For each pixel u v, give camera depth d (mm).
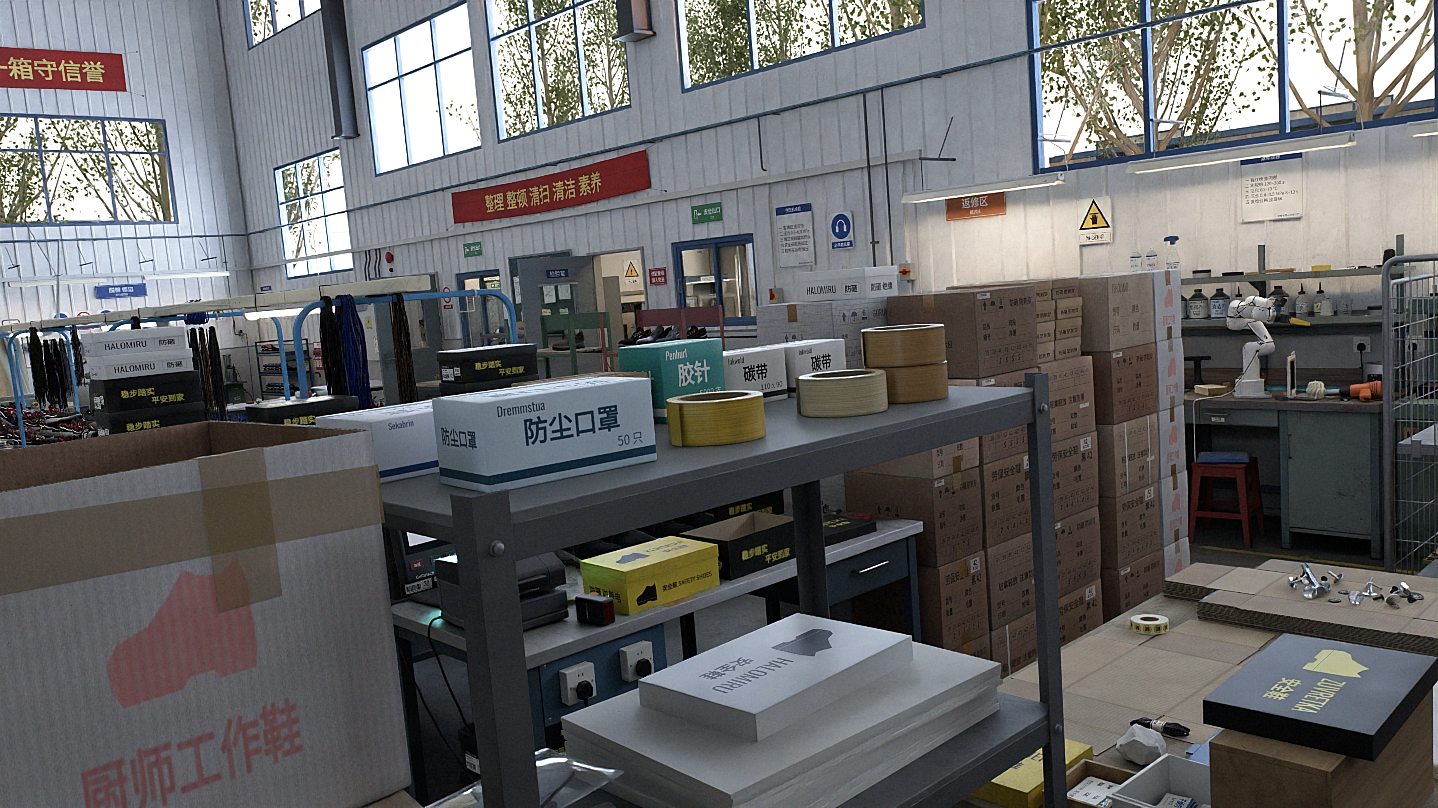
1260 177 6354
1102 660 2308
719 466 1068
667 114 9992
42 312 15780
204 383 6314
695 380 1441
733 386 1515
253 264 17667
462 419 1022
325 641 851
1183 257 6763
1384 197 5913
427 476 1130
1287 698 1495
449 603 2919
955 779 1356
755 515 3504
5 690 691
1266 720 1455
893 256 8374
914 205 8119
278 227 16593
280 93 16073
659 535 3609
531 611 2824
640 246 10553
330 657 854
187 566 773
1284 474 5815
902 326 1498
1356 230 6049
